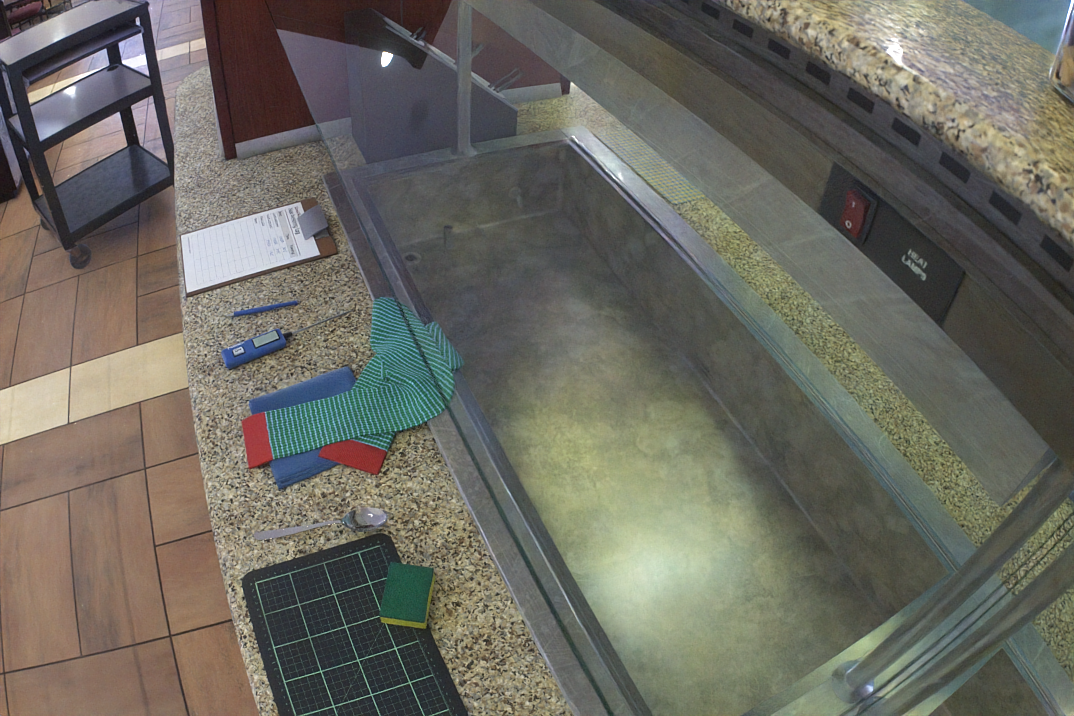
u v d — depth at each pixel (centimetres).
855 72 36.7
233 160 162.0
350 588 86.7
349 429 103.6
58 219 245.9
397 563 87.4
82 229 259.4
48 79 444.2
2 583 162.1
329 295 127.1
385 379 109.5
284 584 86.0
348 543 91.5
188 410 218.7
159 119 266.4
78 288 260.0
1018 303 31.8
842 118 40.9
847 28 37.4
